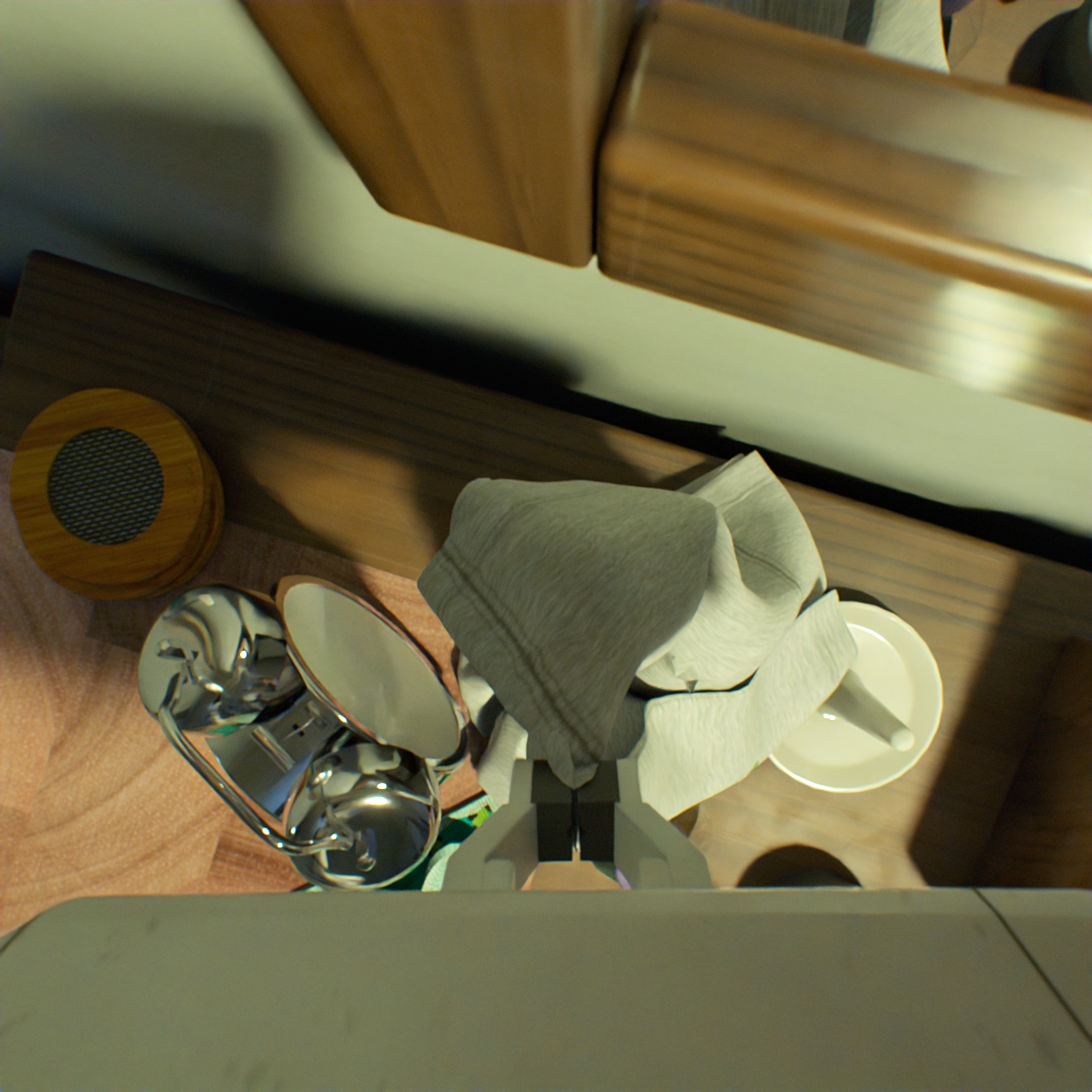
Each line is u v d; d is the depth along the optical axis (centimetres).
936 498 38.2
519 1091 8.7
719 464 34.8
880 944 10.5
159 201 27.0
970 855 34.5
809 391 25.0
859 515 34.4
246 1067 9.1
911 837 34.7
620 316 23.2
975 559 34.2
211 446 36.0
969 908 11.1
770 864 35.1
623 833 14.7
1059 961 10.2
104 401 33.3
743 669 24.9
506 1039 9.3
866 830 34.8
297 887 36.3
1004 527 40.8
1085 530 34.5
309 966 10.4
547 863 35.7
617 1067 8.9
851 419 27.1
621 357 28.8
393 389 35.4
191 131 18.7
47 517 33.4
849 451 33.1
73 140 22.9
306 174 19.2
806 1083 8.7
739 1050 9.1
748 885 35.1
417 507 35.5
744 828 35.1
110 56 15.9
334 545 35.8
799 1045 9.1
